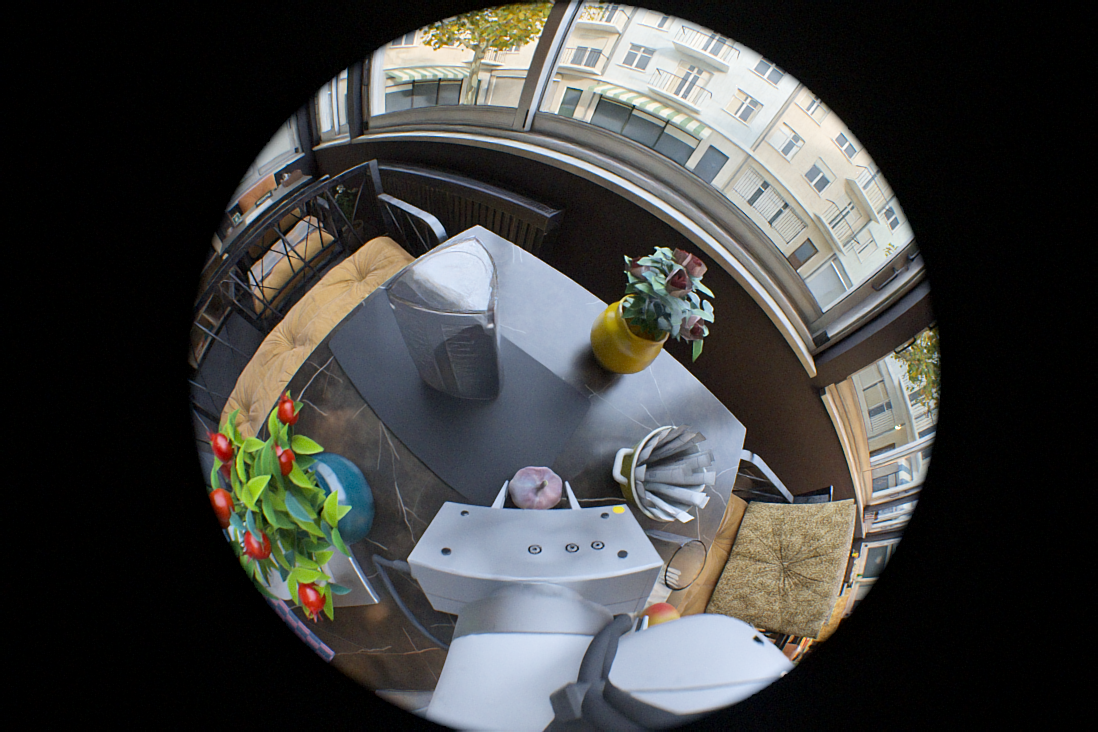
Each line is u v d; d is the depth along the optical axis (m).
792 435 0.735
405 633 0.102
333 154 0.509
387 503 0.188
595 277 0.771
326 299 0.476
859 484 0.540
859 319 0.277
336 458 0.142
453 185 0.522
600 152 0.475
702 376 0.854
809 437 0.663
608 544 0.106
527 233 0.600
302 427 0.169
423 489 0.212
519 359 0.310
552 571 0.085
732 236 0.487
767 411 0.755
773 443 0.860
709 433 0.359
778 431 0.784
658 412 0.343
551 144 0.460
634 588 0.083
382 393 0.235
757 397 0.743
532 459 0.263
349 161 0.582
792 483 0.984
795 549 0.300
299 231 0.474
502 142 0.437
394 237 0.749
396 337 0.268
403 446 0.223
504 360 0.303
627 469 0.229
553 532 0.119
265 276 0.344
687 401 0.370
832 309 0.372
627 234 0.581
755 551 0.411
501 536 0.111
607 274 0.736
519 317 0.339
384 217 0.633
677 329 0.212
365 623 0.082
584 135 0.430
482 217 0.604
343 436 0.196
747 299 0.513
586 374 0.333
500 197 0.514
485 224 0.627
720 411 0.388
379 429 0.219
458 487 0.224
